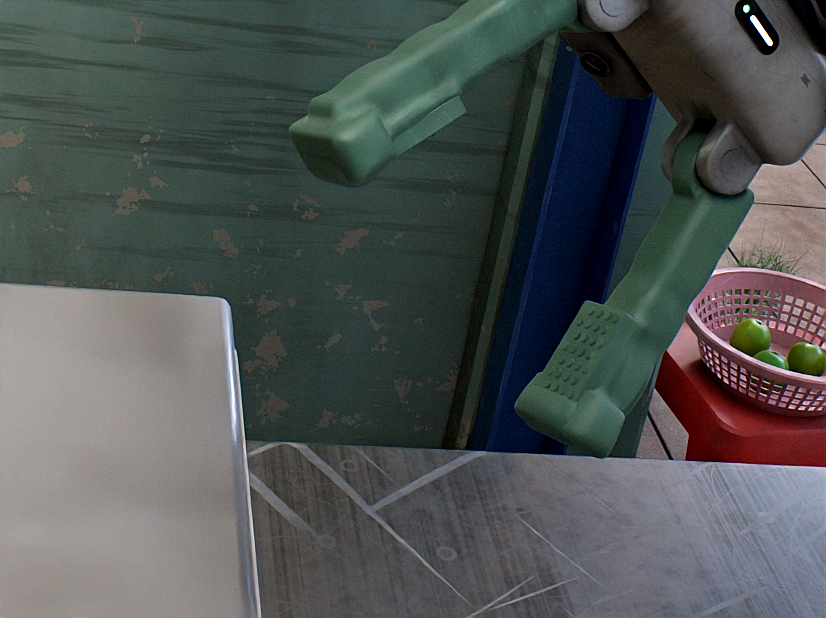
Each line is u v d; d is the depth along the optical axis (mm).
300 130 404
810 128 442
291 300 1544
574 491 470
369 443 1632
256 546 422
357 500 448
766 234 2654
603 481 478
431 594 416
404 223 1526
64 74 1407
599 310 442
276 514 436
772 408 1637
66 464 317
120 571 291
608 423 424
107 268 1497
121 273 1501
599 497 470
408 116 398
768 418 1636
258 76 1437
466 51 407
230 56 1424
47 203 1458
